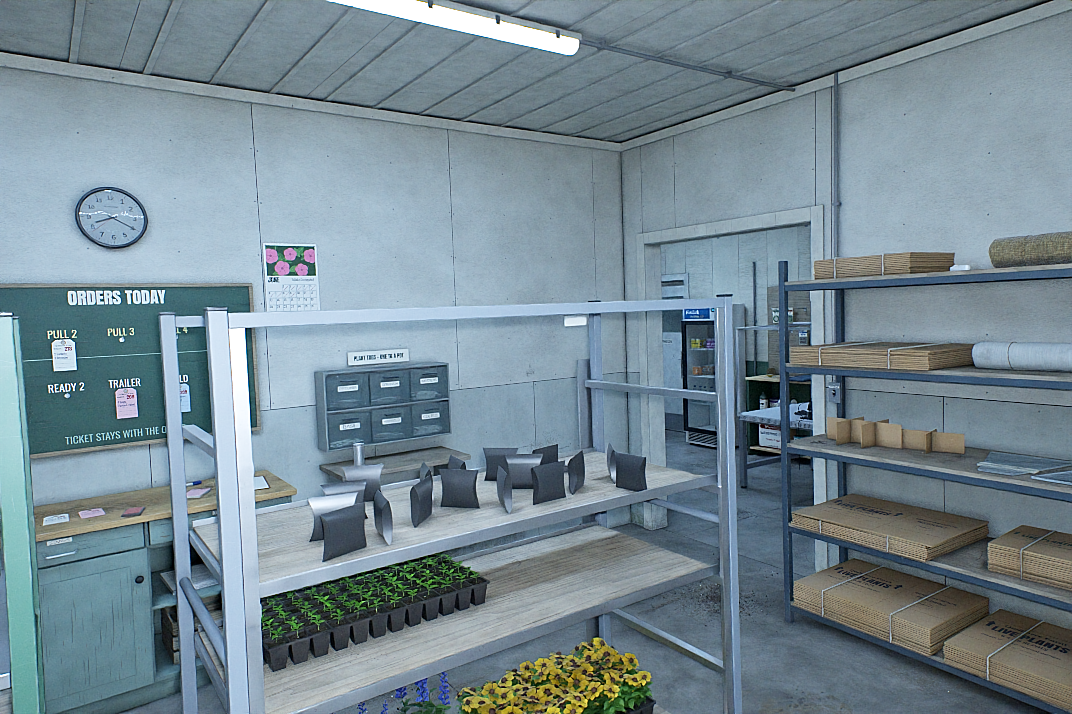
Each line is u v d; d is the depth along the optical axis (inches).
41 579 119.62
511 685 83.38
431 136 181.34
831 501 155.00
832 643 143.16
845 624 140.72
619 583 74.01
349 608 65.43
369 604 66.24
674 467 298.65
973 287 138.84
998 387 136.47
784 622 152.76
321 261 166.28
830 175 161.51
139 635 127.91
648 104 178.08
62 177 138.00
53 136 137.09
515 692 80.77
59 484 139.20
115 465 144.26
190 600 60.89
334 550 55.49
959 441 135.02
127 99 143.64
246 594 48.28
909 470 129.21
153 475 148.09
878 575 151.95
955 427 143.18
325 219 166.53
